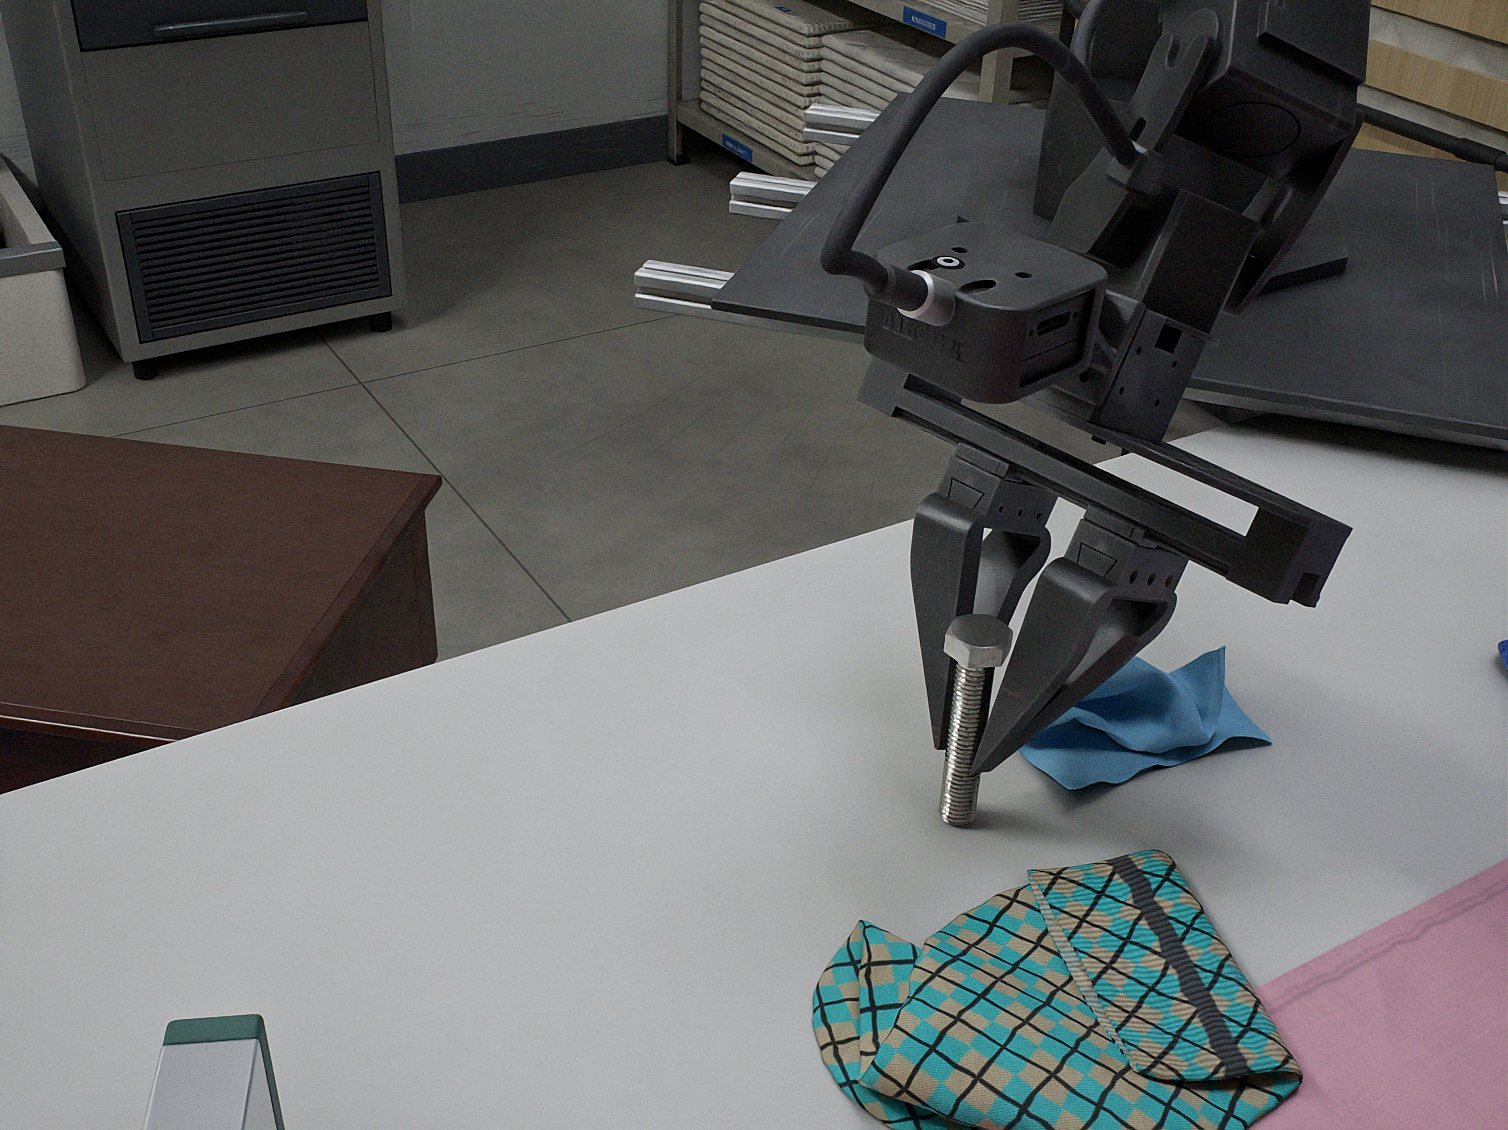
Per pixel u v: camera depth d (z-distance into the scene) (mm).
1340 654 604
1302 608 630
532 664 584
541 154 3631
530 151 3614
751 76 3433
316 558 1394
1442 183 976
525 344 2936
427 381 2799
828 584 634
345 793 522
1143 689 560
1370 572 653
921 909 486
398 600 1504
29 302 2614
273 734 546
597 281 3189
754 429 2687
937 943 462
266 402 2716
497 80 3506
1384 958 474
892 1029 421
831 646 599
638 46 3642
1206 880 500
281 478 1507
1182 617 622
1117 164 444
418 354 2888
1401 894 498
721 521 2436
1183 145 815
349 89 2684
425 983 456
